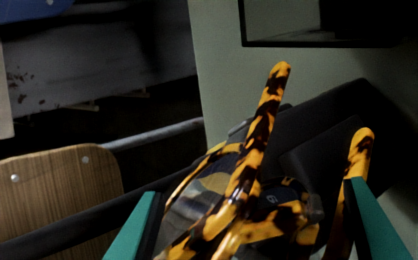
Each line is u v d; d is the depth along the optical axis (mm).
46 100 768
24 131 2118
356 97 243
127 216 145
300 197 110
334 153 194
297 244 90
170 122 1533
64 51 803
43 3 661
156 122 1585
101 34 860
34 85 757
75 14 827
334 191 180
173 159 1537
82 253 606
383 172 219
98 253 618
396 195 253
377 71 259
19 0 641
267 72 315
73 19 823
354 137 127
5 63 727
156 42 947
